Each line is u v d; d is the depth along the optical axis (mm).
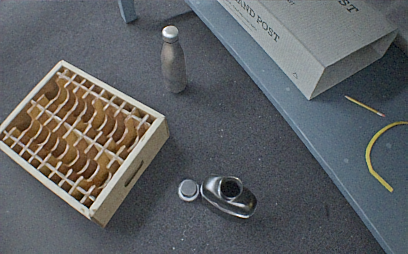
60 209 877
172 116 1026
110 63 1133
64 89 998
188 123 1014
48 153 879
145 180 924
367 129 747
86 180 833
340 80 816
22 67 1134
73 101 1007
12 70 1128
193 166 945
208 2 962
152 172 935
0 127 868
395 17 175
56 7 1294
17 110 896
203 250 827
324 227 851
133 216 872
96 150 878
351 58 854
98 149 871
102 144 894
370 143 727
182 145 977
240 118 1021
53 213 871
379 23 745
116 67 1124
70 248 824
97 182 888
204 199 822
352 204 673
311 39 712
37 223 855
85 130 867
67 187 823
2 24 1256
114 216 871
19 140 853
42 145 898
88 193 780
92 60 1142
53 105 925
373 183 680
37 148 883
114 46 1173
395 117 764
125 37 1194
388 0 174
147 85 1084
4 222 853
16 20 1264
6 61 1151
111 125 974
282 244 832
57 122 917
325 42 708
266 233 847
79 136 883
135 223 862
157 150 953
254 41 882
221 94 1065
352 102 785
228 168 941
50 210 875
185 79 1030
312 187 909
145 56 1146
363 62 847
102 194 776
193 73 1107
